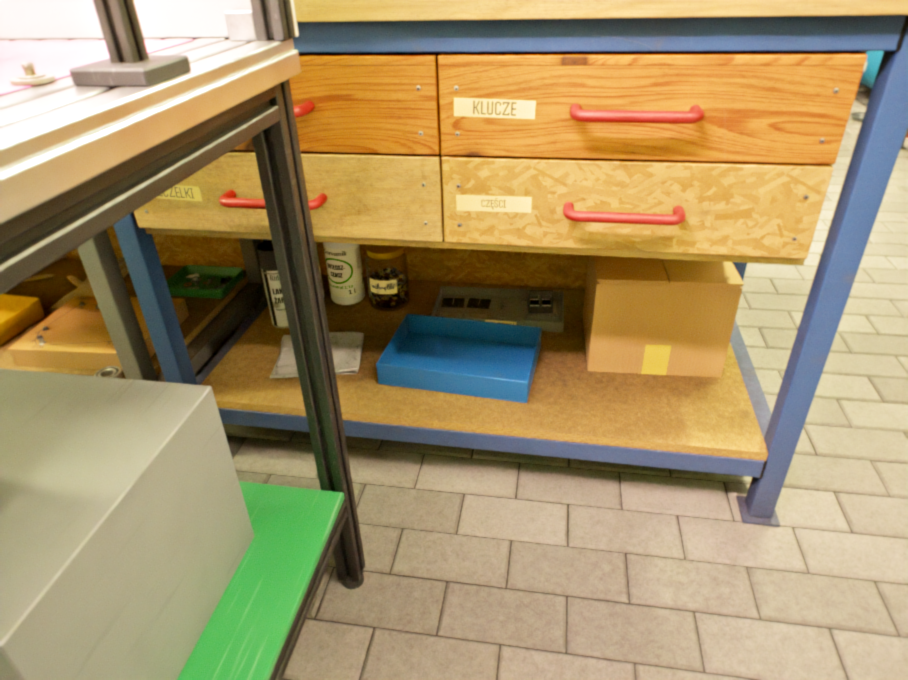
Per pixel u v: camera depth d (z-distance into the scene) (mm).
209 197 1003
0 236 333
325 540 867
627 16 750
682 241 904
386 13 795
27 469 623
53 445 652
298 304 778
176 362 1206
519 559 1099
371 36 832
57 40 681
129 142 411
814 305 926
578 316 1473
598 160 871
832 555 1088
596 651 956
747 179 843
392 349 1329
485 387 1211
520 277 1629
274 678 737
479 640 980
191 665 716
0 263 338
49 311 1558
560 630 986
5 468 625
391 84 860
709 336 1213
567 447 1145
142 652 636
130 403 708
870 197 828
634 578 1061
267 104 634
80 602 545
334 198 965
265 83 588
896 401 1431
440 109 866
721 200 864
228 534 795
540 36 796
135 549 614
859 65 752
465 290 1563
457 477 1270
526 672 931
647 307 1196
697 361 1246
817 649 948
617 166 864
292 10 635
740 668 928
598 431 1134
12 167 330
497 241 955
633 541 1124
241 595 791
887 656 936
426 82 850
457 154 895
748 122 806
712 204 869
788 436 1048
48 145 352
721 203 866
